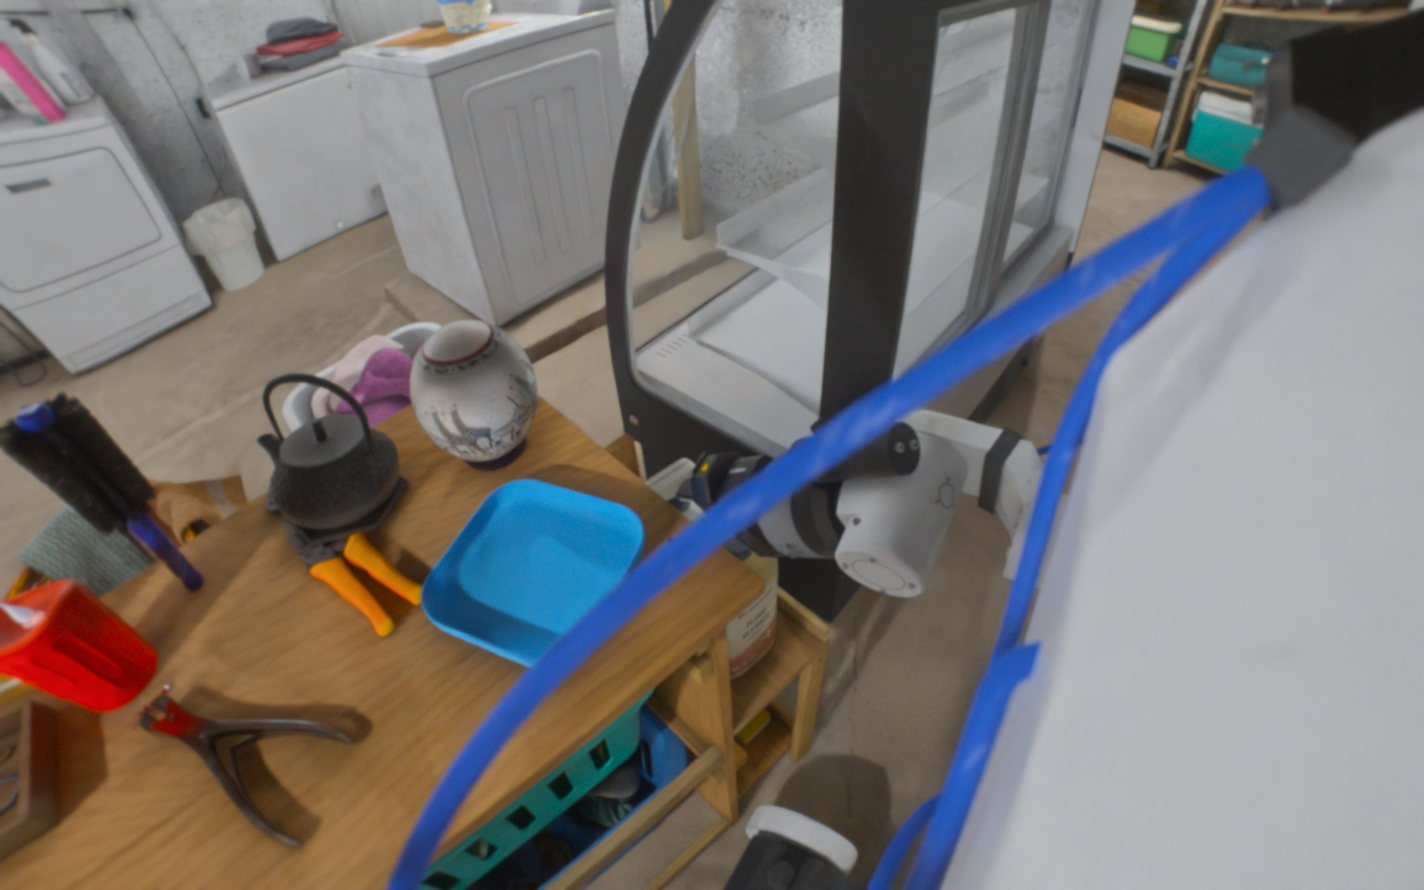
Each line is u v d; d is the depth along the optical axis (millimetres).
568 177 2164
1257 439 66
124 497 511
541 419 772
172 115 2885
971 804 106
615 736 779
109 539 1213
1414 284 60
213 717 508
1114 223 2911
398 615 589
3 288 2102
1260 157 87
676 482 833
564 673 119
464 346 616
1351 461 53
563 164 2122
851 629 1508
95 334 2369
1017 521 463
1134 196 3151
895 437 421
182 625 577
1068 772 57
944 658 1441
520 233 2132
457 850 564
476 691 536
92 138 2072
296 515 598
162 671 539
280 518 677
